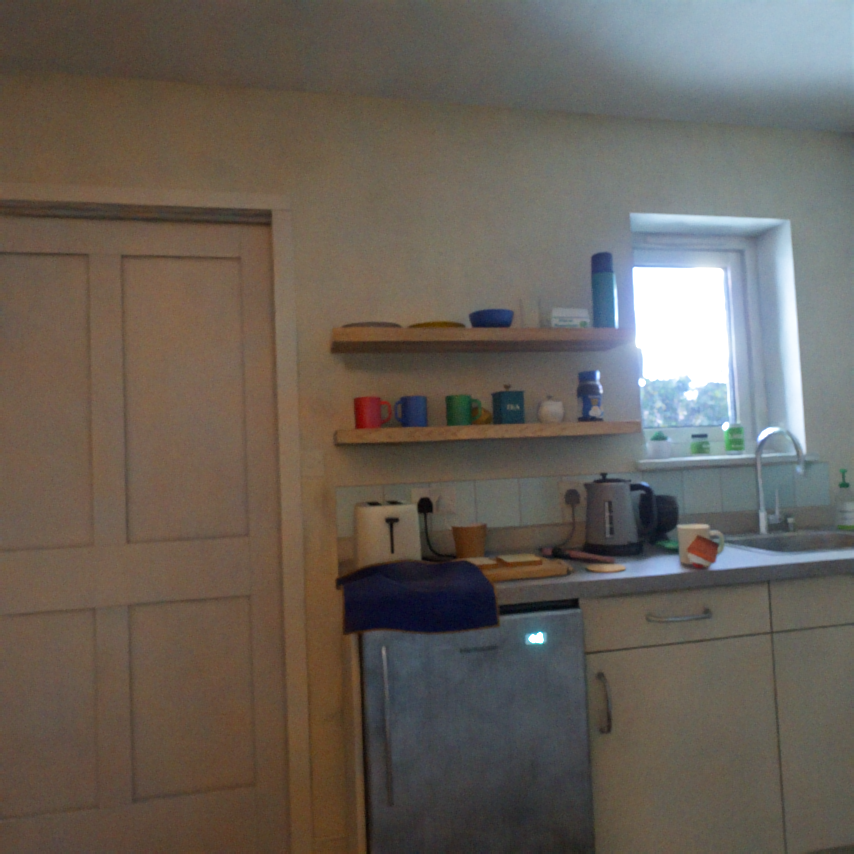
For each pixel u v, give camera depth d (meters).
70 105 1.836
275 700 1.921
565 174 2.142
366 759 1.377
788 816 1.610
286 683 1.863
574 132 2.157
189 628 1.895
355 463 1.949
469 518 2.009
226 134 1.921
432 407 2.007
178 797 1.853
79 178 1.830
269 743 1.911
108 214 1.868
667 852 1.538
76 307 1.878
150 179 1.870
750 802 1.590
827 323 2.325
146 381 1.906
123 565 1.855
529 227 2.106
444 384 2.019
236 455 1.948
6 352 1.833
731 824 1.577
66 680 1.821
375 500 1.952
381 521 1.569
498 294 2.072
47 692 1.810
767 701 1.615
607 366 2.137
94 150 1.843
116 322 1.885
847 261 2.357
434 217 2.041
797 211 2.323
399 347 1.894
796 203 2.324
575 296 2.127
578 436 2.051
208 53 1.774
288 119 1.962
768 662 1.621
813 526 2.245
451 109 2.072
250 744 1.913
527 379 2.077
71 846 1.790
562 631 1.471
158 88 1.888
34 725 1.799
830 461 2.297
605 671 1.530
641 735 1.540
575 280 2.130
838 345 2.329
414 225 2.026
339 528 1.925
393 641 1.391
